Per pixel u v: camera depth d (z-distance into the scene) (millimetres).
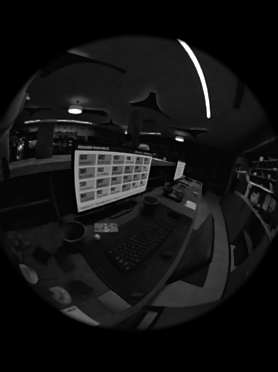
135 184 626
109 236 414
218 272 484
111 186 477
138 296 142
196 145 5602
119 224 512
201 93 1019
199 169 5775
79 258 252
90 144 320
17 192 234
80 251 286
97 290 145
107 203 495
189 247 442
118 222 527
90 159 343
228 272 360
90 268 227
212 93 807
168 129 4876
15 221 161
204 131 3004
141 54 383
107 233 430
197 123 2713
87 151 321
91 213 547
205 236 318
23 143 2338
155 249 367
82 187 355
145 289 179
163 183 1333
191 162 6038
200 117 2159
